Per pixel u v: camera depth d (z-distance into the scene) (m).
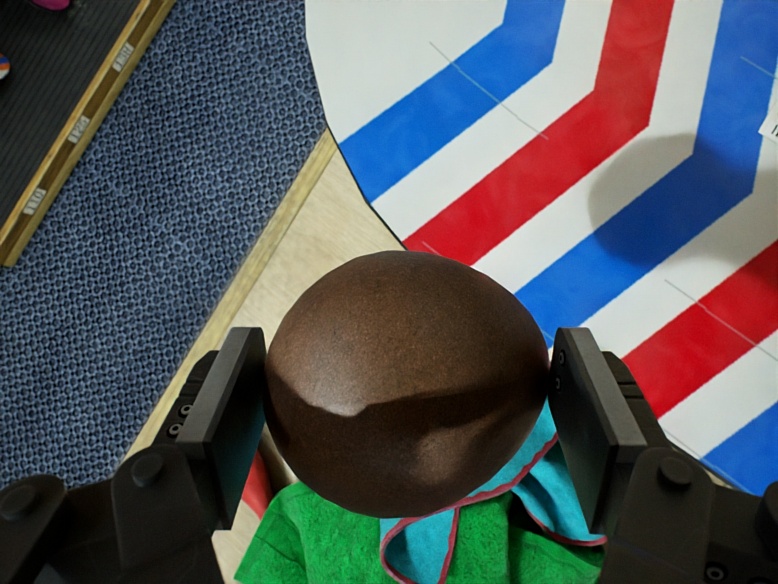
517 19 0.330
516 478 0.341
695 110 0.316
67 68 1.438
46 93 1.442
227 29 1.430
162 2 1.417
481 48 0.329
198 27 1.438
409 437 0.102
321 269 0.418
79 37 1.443
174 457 0.089
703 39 0.319
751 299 0.302
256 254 0.426
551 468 0.356
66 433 1.393
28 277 1.442
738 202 0.307
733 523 0.083
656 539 0.075
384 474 0.104
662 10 0.324
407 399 0.101
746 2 0.317
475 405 0.107
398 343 0.103
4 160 1.442
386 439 0.102
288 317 0.117
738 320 0.302
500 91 0.330
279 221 0.426
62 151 1.393
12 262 1.442
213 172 1.399
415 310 0.107
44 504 0.081
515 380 0.114
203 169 1.404
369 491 0.107
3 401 1.423
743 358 0.299
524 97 0.331
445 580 0.322
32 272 1.448
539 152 0.326
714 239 0.307
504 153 0.329
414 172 0.329
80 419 1.390
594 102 0.324
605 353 0.119
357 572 0.344
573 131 0.325
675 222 0.311
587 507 0.103
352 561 0.347
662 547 0.074
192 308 1.386
